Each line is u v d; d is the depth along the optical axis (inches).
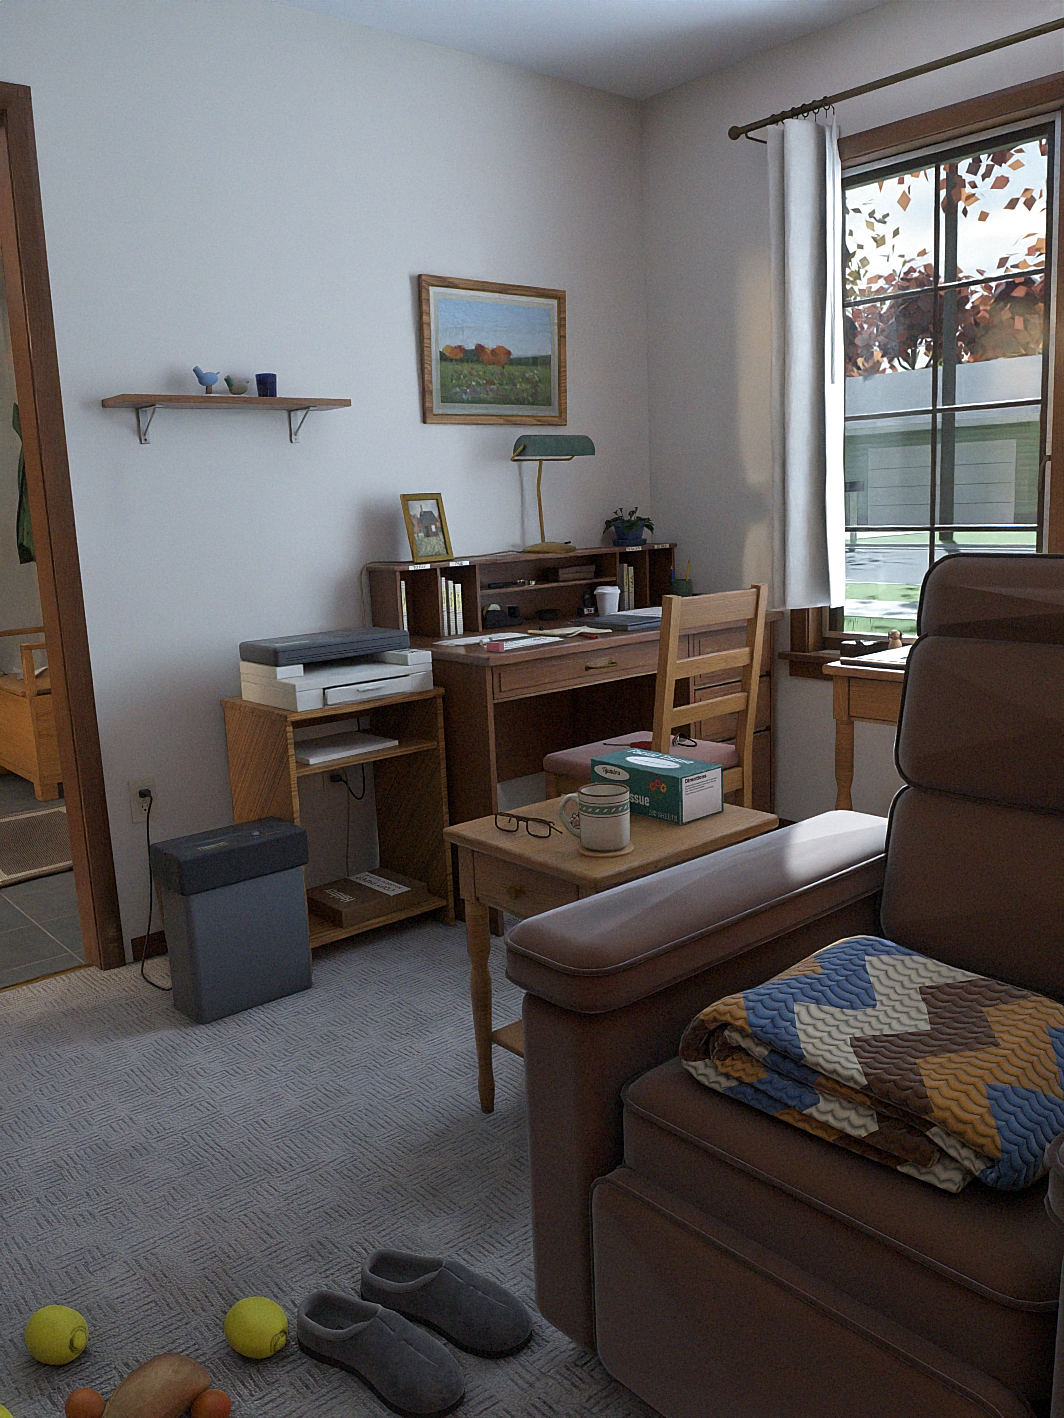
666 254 146.38
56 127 100.09
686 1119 48.62
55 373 102.04
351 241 120.83
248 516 116.78
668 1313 47.38
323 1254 67.57
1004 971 58.31
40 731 179.01
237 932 100.08
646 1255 48.17
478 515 136.27
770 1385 43.20
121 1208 72.82
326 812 127.05
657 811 78.75
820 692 138.47
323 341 120.06
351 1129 81.32
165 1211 72.36
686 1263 46.46
